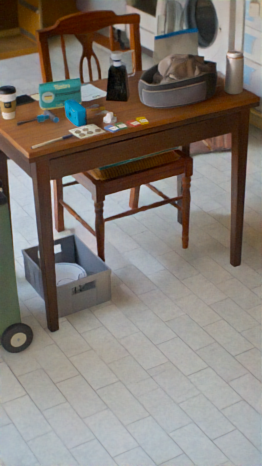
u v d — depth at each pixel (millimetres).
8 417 2594
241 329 2996
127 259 3392
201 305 3121
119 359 2848
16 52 5565
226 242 3509
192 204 3791
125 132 2700
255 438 2523
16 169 4095
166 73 2847
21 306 3108
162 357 2859
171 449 2483
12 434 2529
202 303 3132
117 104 2875
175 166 3202
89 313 3075
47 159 2606
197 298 3160
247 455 2461
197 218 3681
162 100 2797
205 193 3882
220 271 3319
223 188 3926
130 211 3201
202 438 2524
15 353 2870
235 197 3161
